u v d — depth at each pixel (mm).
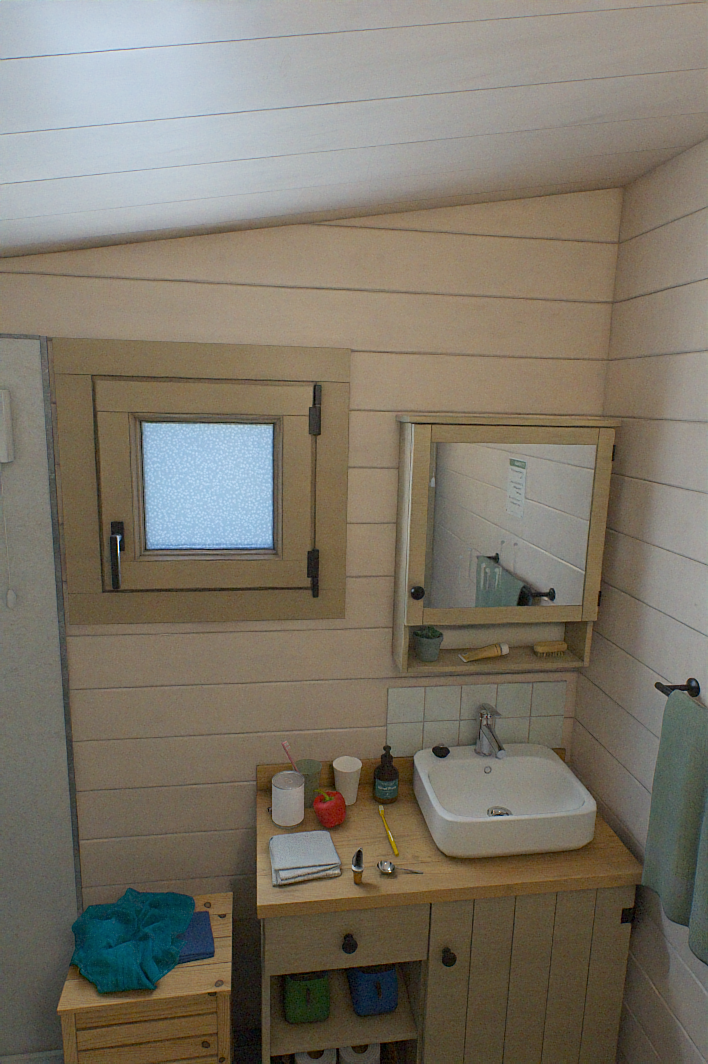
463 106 1010
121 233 1438
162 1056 1538
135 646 1712
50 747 1723
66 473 1587
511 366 1715
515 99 1012
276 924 1446
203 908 1752
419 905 1491
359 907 1451
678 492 1457
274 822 1678
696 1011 1408
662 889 1369
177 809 1818
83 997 1485
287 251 1581
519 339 1704
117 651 1708
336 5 694
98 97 819
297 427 1629
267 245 1572
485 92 970
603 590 1776
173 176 1133
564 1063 1643
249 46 751
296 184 1272
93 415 1573
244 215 1435
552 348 1721
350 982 1673
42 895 1800
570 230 1669
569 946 1575
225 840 1857
